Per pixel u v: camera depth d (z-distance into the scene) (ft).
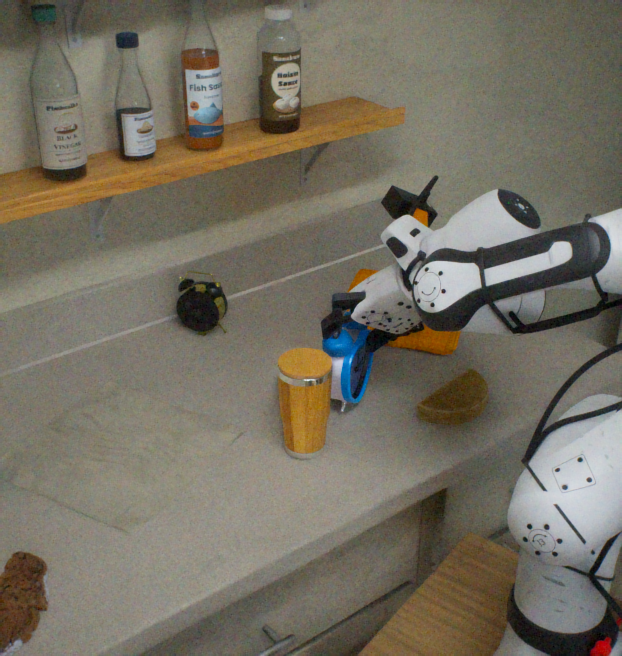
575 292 8.480
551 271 3.427
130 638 3.587
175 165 4.825
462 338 5.511
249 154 5.085
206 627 3.967
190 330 5.567
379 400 4.953
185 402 4.923
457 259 3.691
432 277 3.733
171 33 5.040
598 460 3.254
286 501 4.253
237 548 3.991
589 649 3.750
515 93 6.930
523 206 3.973
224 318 5.694
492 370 5.214
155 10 4.932
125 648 3.591
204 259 5.682
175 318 5.689
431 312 3.745
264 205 5.890
